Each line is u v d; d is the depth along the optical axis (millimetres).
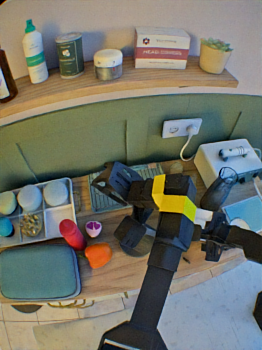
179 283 1391
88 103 599
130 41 458
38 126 592
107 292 618
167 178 362
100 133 723
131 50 484
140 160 905
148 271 297
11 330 1025
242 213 792
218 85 475
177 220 327
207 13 412
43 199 737
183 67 465
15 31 312
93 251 614
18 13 273
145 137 793
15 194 753
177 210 326
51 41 384
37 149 683
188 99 680
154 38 386
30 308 1139
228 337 554
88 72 432
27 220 677
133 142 798
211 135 898
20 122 549
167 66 458
